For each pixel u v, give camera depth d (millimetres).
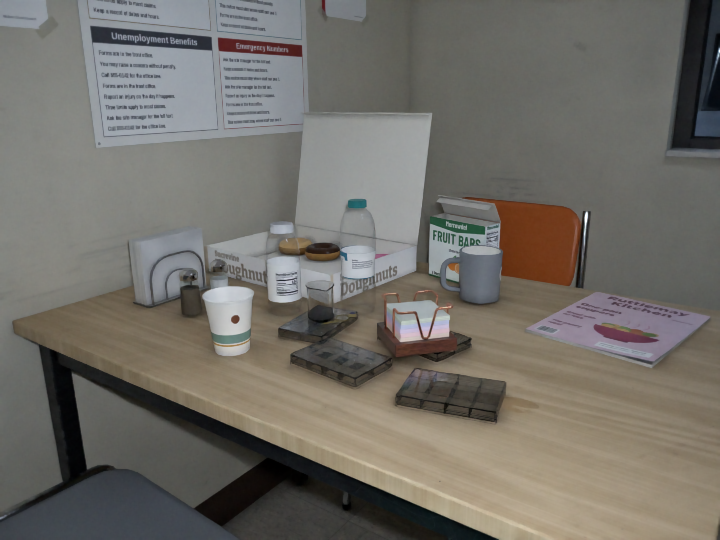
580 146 1815
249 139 1514
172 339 983
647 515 557
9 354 1103
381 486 637
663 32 1620
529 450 663
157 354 926
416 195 1331
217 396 792
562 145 1845
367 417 736
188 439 1498
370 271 1071
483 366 871
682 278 1735
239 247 1435
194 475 1533
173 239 1162
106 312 1112
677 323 1010
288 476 1839
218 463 1599
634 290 1821
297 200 1562
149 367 881
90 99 1155
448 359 895
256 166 1549
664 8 1605
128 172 1248
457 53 1971
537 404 761
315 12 1644
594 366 866
